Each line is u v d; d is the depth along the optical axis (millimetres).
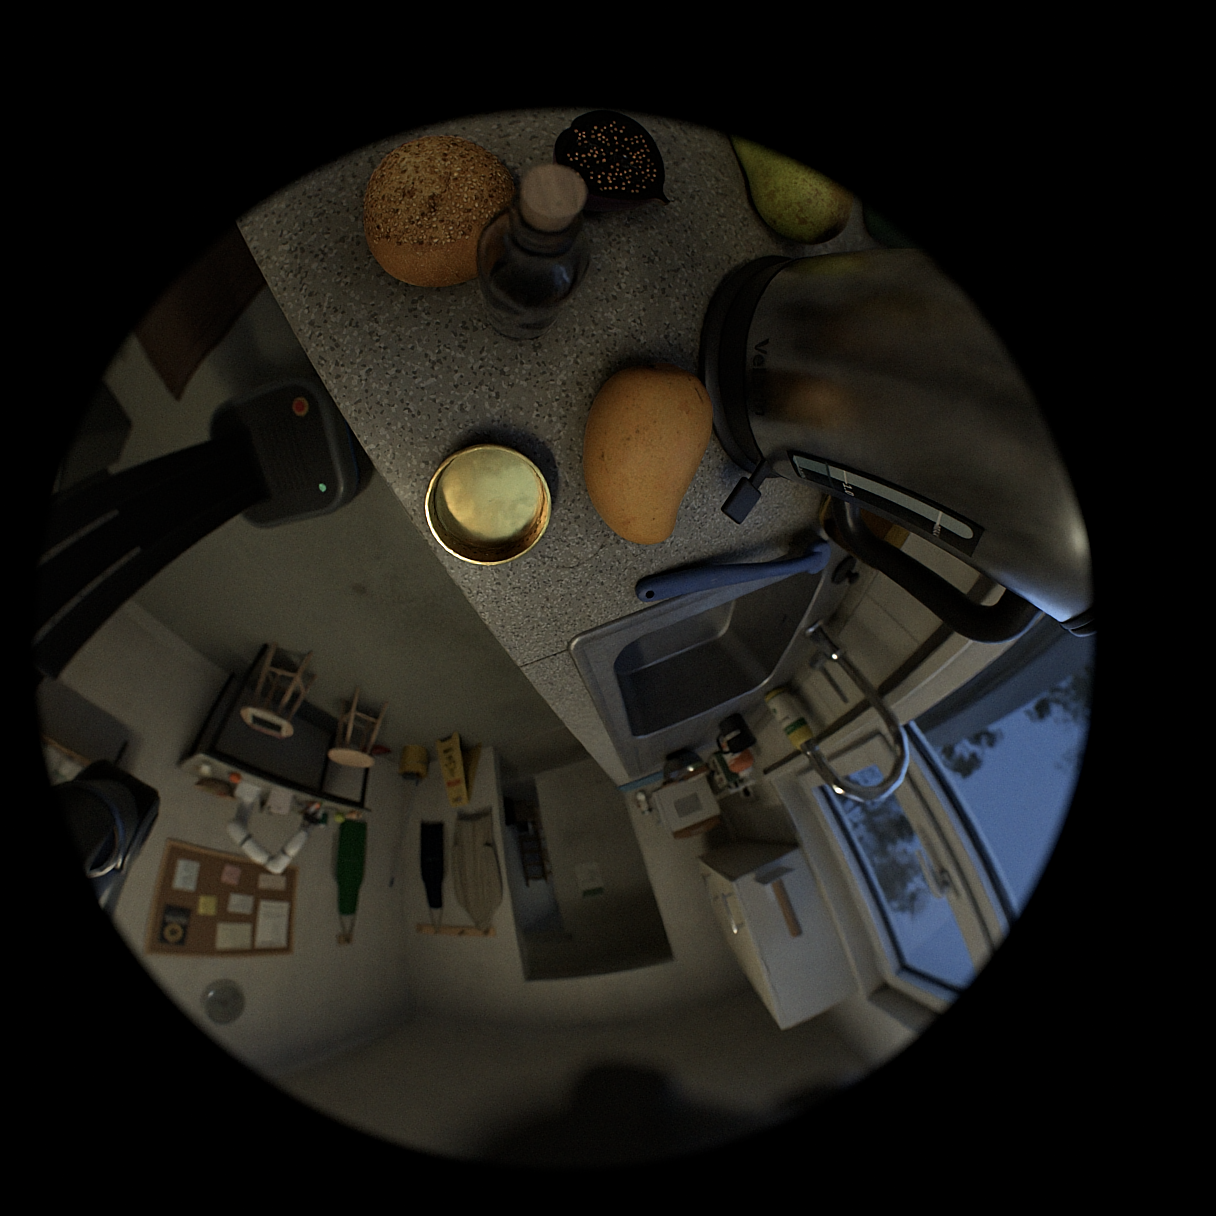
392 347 83
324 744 1782
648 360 112
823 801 617
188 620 791
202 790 704
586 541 200
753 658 560
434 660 1512
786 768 668
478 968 1226
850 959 297
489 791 2244
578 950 1972
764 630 489
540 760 3148
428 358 93
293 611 1025
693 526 207
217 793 784
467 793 2009
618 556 216
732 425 129
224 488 340
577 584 229
